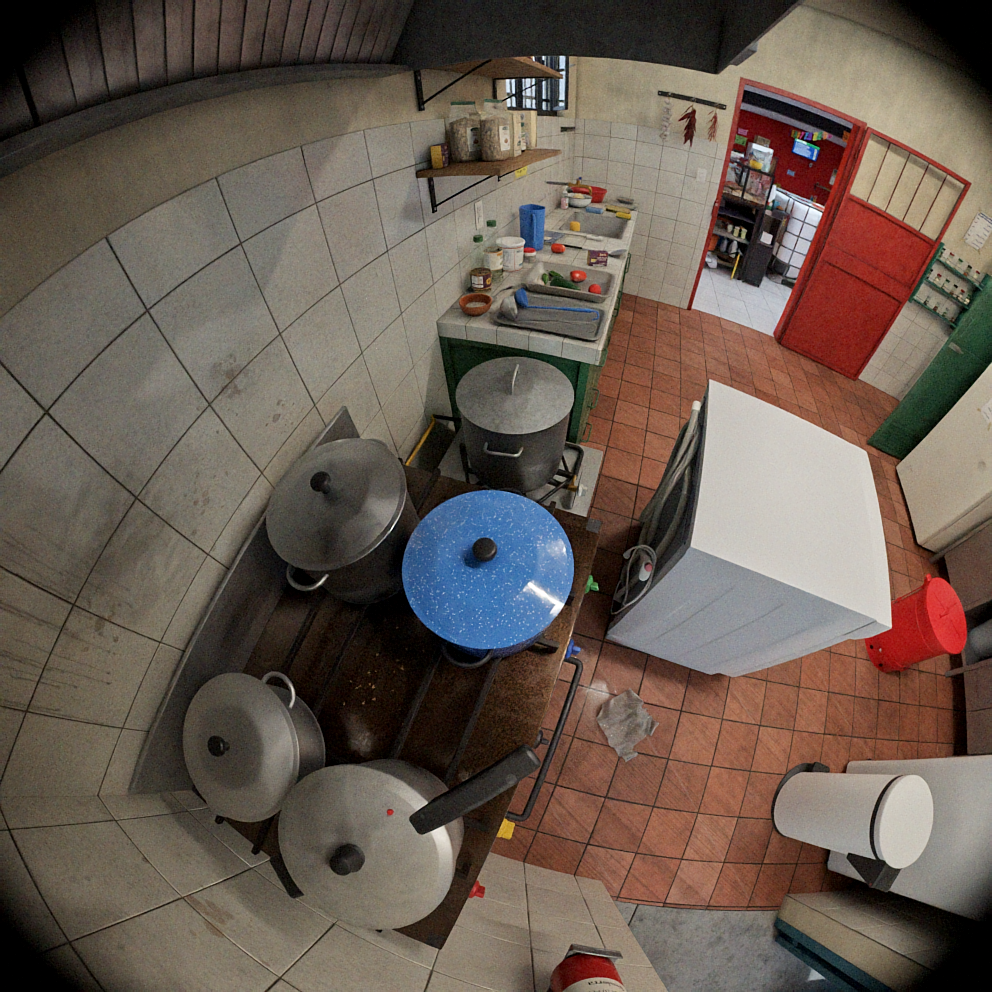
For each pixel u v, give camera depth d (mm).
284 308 594
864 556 640
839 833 557
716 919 691
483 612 486
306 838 303
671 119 1567
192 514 529
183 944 160
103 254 240
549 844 990
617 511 1758
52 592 276
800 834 725
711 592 806
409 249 890
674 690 1285
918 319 1630
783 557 667
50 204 146
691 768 1097
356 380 897
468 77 708
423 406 1306
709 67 303
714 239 3376
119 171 200
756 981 459
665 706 1254
